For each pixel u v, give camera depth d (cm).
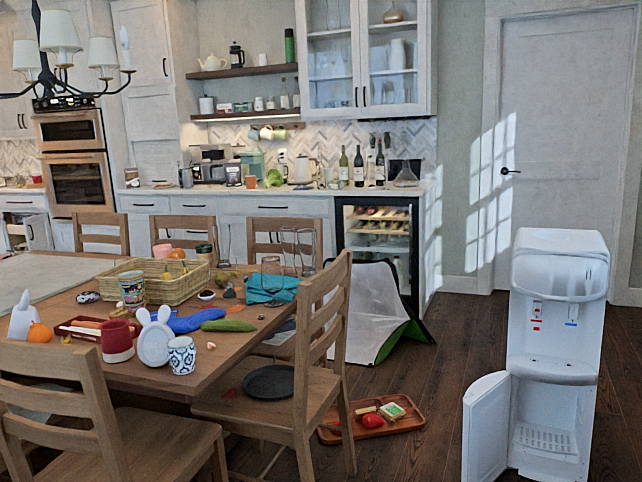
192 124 425.1
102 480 138.6
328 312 162.0
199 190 387.7
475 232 380.8
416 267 339.5
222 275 201.0
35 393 116.8
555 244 172.3
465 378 268.4
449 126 368.9
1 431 128.3
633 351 287.5
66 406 115.3
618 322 326.7
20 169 546.3
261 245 249.7
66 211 445.8
